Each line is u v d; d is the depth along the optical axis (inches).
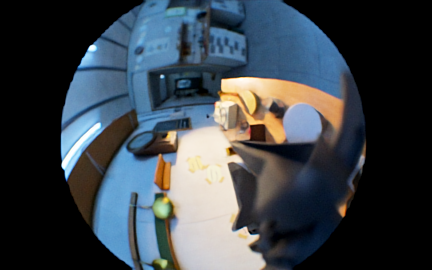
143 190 13.18
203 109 66.60
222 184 16.99
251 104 14.75
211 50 37.89
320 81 10.15
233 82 20.55
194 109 66.87
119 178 13.16
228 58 44.83
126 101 48.34
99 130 20.23
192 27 32.28
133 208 8.37
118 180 12.52
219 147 27.68
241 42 36.10
